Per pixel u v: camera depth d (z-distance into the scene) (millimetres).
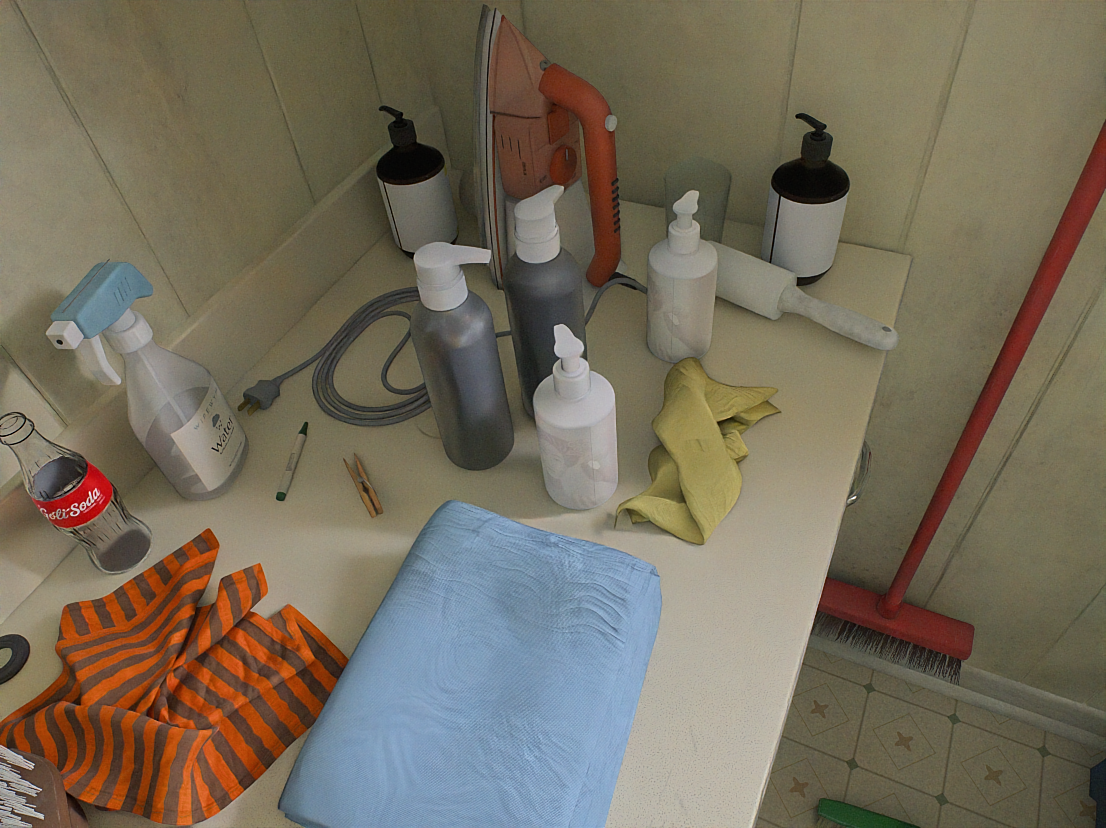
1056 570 1119
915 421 1038
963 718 1404
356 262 935
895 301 813
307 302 872
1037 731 1377
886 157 805
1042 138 727
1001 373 852
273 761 541
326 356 820
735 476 635
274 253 806
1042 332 867
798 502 655
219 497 708
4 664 610
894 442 1081
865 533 1246
